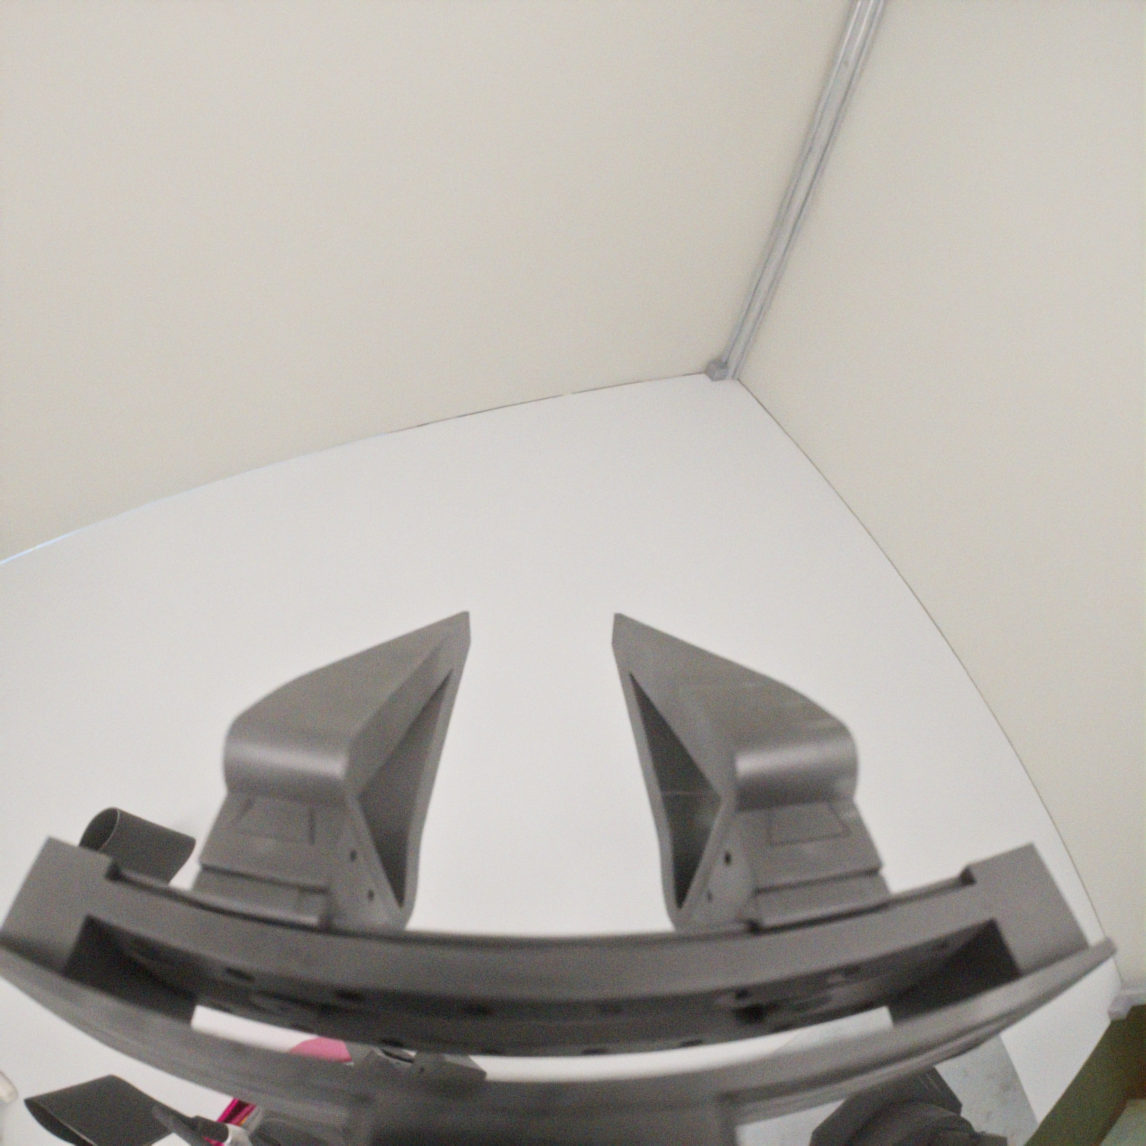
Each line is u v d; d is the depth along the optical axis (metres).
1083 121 0.288
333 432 0.702
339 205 0.462
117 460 0.544
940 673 0.670
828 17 0.431
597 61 0.432
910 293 0.593
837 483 0.825
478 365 0.728
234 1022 0.335
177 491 0.634
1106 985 0.407
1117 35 0.190
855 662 0.659
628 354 0.836
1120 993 0.389
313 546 0.631
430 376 0.706
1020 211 0.412
